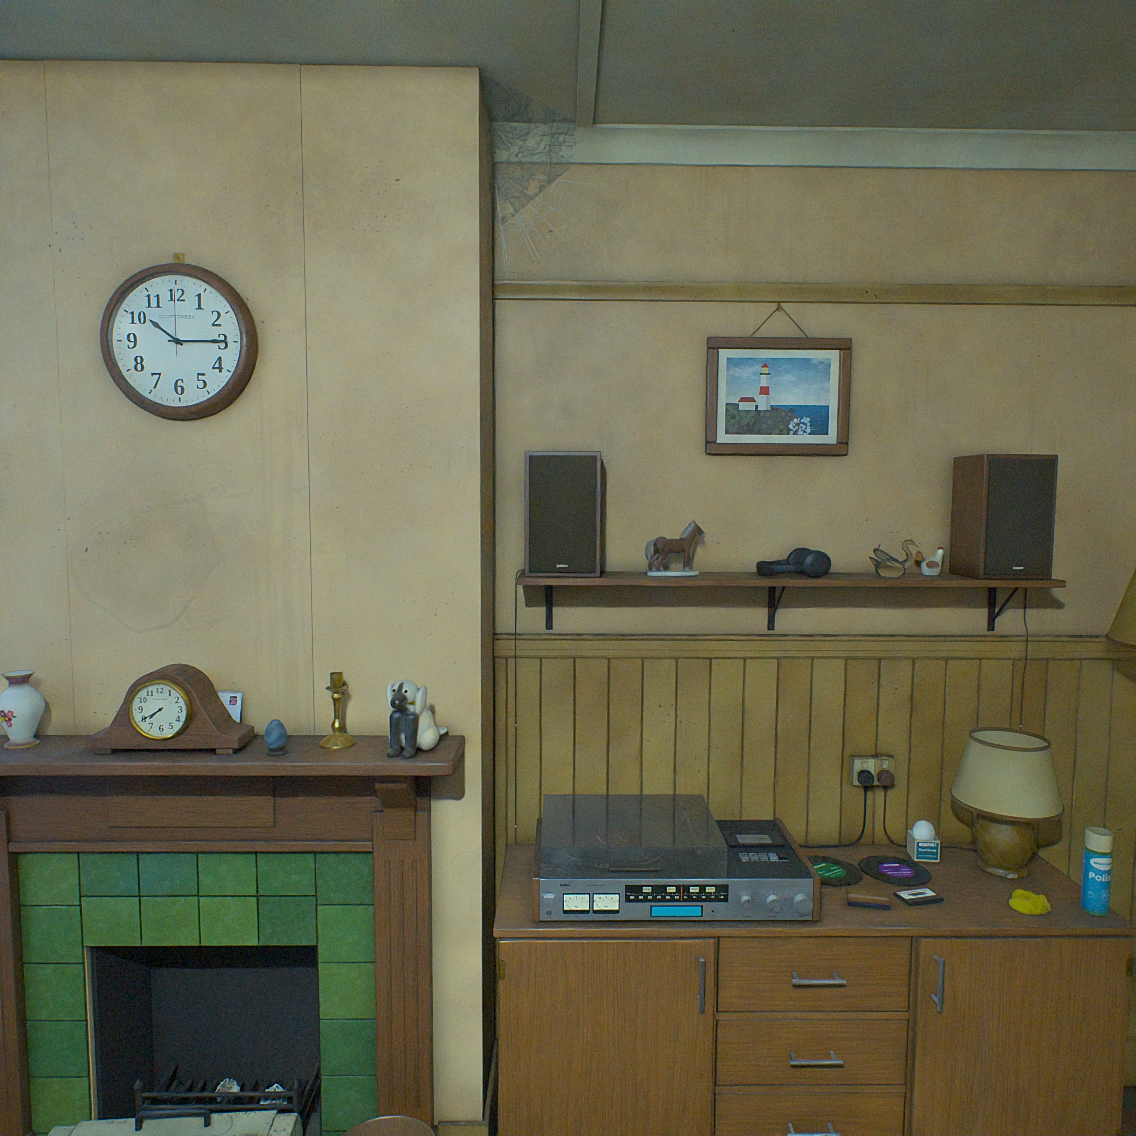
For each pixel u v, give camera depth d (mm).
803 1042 1940
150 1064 2331
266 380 1921
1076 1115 1946
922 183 2248
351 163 1882
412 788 1924
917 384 2294
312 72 1864
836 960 1924
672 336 2271
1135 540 2341
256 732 1991
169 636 1968
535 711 2342
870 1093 1954
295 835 1984
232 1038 2349
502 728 2345
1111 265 2275
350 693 1987
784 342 2255
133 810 1964
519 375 2273
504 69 1880
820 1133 1924
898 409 2299
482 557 2007
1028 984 1916
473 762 2006
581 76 1893
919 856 2262
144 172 1877
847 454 2307
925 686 2355
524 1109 1922
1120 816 2398
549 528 2120
